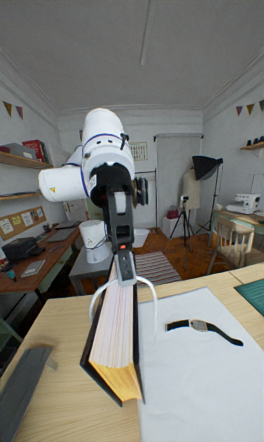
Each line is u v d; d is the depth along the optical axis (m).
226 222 0.982
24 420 0.143
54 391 0.170
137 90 1.631
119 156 0.160
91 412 0.148
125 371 0.082
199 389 0.159
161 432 0.127
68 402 0.158
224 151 1.931
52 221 1.711
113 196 0.101
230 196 1.960
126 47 0.988
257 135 1.349
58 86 1.376
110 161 0.165
